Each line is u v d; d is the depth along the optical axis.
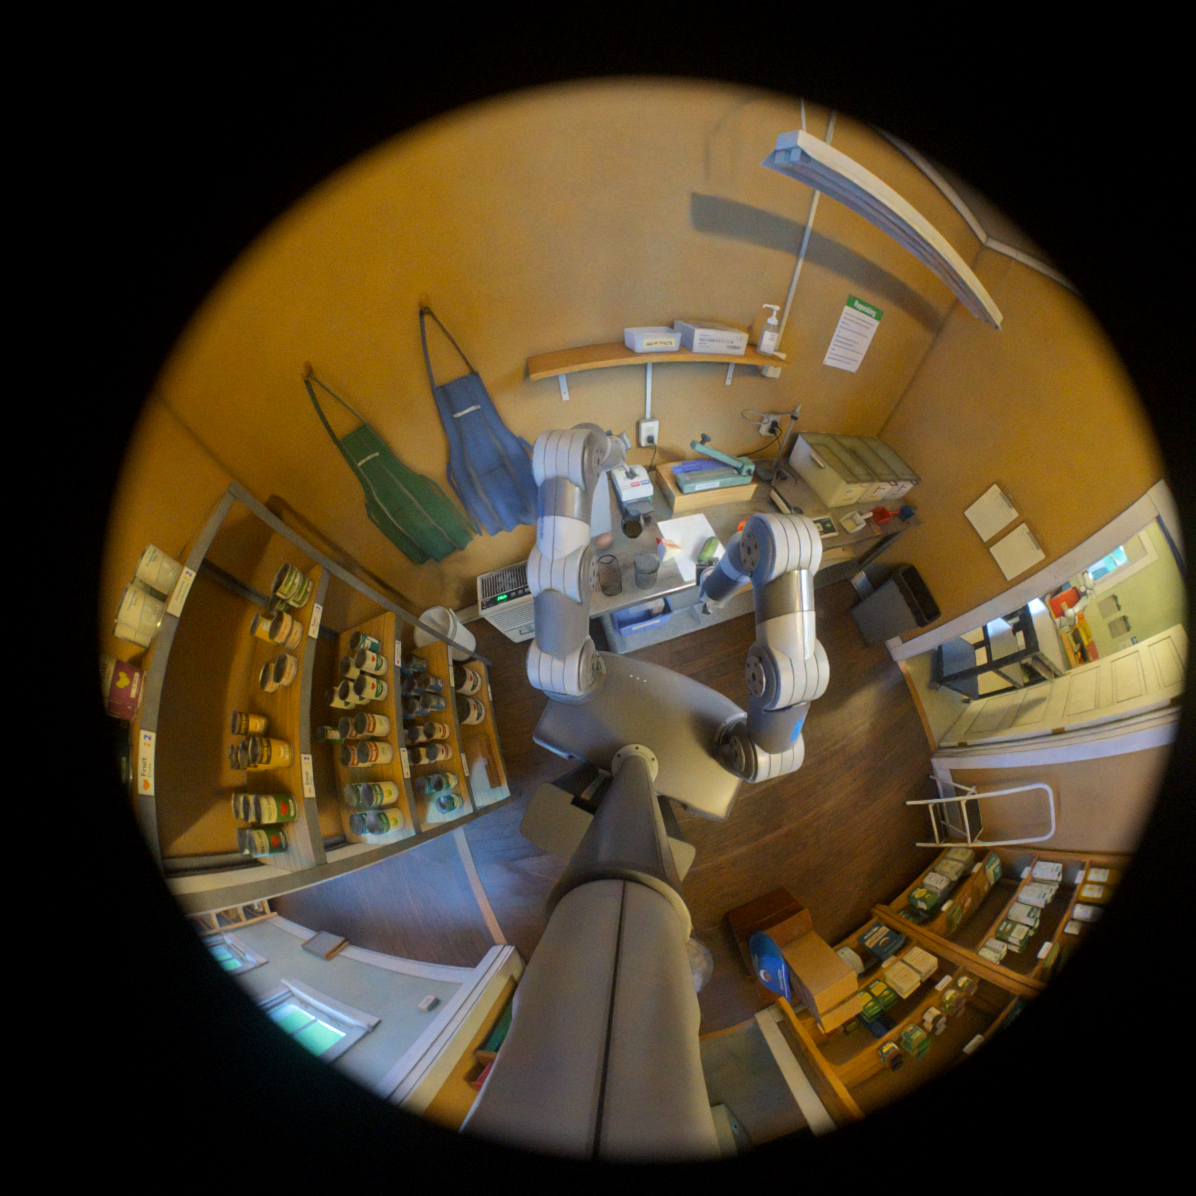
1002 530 0.725
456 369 0.551
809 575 0.291
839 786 1.400
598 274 0.433
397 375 0.467
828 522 1.084
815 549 0.281
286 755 0.292
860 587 1.947
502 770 1.343
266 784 0.259
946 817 1.086
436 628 1.584
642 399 0.892
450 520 1.045
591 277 0.437
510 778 1.428
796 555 0.281
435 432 0.701
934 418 0.865
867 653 1.770
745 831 1.323
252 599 0.408
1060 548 0.414
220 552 0.273
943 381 0.690
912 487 1.220
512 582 1.386
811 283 0.476
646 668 0.562
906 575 1.441
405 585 1.276
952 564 1.107
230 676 0.292
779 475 1.147
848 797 1.363
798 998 0.657
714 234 0.342
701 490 1.048
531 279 0.395
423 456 0.754
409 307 0.316
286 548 0.586
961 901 0.540
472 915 1.010
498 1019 0.431
